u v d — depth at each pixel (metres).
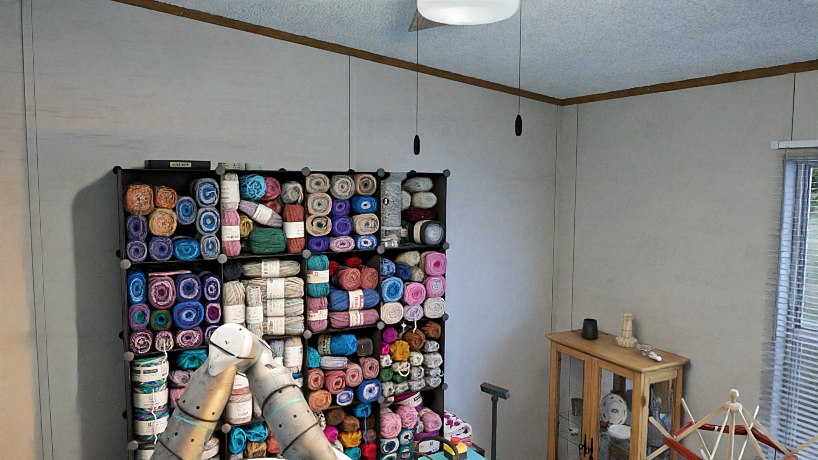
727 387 2.453
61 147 2.121
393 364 2.464
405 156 2.805
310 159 2.579
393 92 2.748
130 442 1.960
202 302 2.134
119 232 2.161
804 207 2.261
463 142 2.958
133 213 1.924
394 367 2.447
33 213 2.090
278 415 1.400
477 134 2.995
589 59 2.415
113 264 2.234
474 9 1.023
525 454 3.324
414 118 2.813
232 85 2.395
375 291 2.378
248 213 2.144
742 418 1.952
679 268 2.636
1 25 2.004
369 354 2.419
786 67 2.190
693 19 1.856
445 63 2.729
